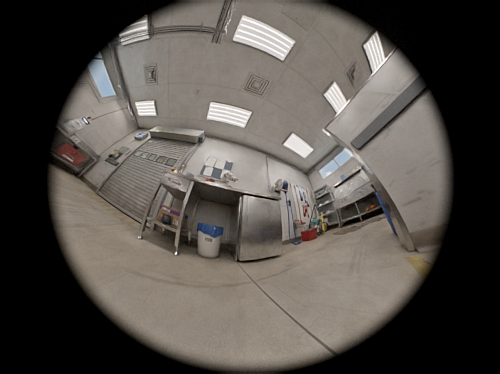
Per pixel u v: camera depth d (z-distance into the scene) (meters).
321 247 0.587
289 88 0.969
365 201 0.804
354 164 1.379
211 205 1.323
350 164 1.538
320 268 0.217
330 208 2.075
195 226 1.002
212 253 0.580
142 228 0.266
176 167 1.268
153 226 0.562
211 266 0.370
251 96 1.300
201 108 1.444
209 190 0.997
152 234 0.423
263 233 0.807
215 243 0.669
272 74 0.718
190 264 0.295
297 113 1.550
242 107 1.585
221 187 0.915
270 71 0.655
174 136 1.481
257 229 0.813
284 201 2.048
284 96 1.198
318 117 1.443
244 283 0.219
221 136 2.379
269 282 0.222
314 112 1.356
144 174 0.811
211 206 1.313
